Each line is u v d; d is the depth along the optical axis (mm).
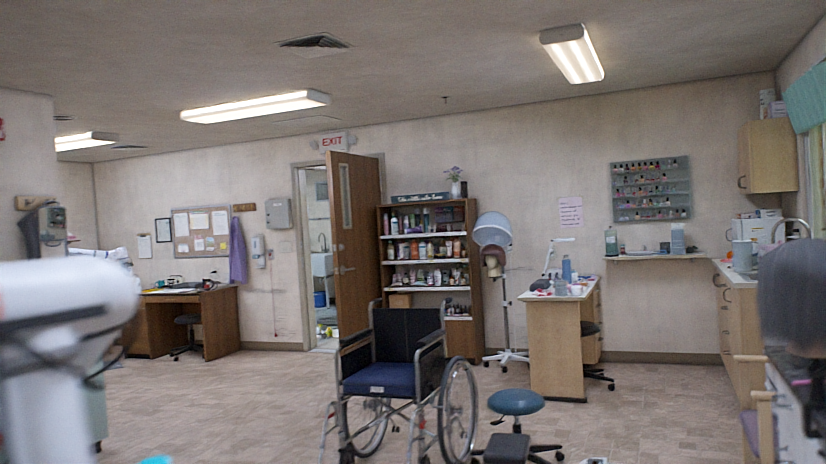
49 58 3130
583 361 4982
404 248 5792
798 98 3705
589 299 4936
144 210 7292
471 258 5400
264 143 6550
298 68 3664
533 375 4342
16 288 743
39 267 787
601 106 5160
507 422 3919
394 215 5896
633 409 4007
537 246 5441
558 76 4375
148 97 4178
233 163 6729
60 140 5510
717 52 3964
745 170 4407
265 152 6552
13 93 3708
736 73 4692
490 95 4924
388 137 5964
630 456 3271
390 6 2693
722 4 2975
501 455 2544
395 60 3627
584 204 5260
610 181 5164
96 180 7584
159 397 5062
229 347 6627
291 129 6009
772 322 1394
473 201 5549
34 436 745
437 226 5509
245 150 6655
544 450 3231
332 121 5644
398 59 3609
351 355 3263
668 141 4969
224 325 6570
